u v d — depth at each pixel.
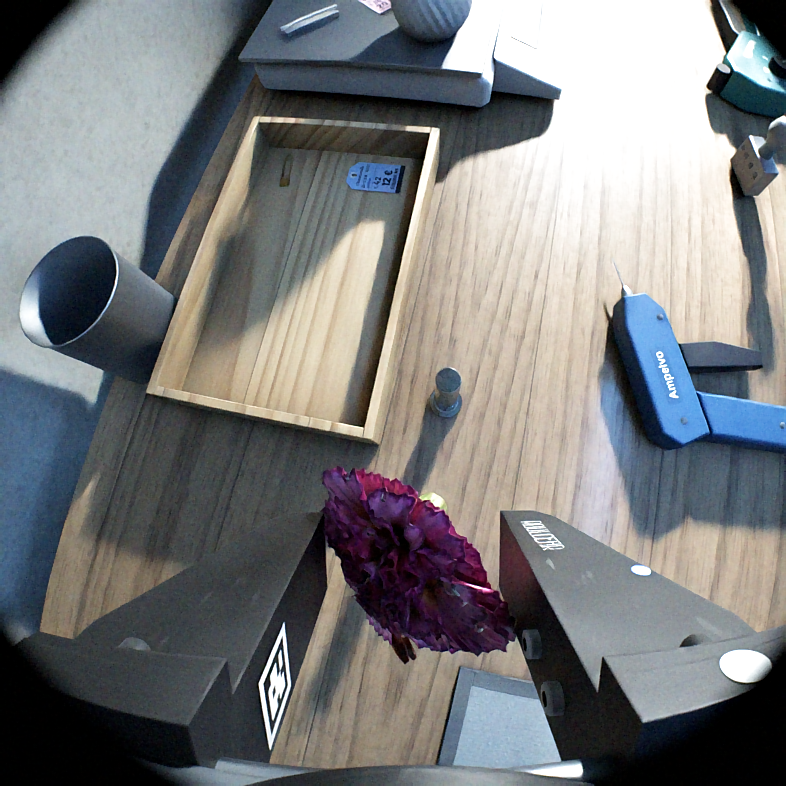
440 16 0.317
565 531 0.110
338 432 0.272
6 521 0.299
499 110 0.392
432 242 0.353
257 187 0.377
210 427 0.321
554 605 0.077
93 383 0.379
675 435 0.268
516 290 0.334
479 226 0.354
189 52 0.399
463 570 0.109
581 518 0.280
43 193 0.289
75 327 0.307
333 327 0.329
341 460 0.306
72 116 0.294
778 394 0.291
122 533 0.302
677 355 0.284
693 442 0.288
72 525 0.306
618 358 0.311
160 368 0.296
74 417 0.362
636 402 0.300
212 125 0.467
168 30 0.362
